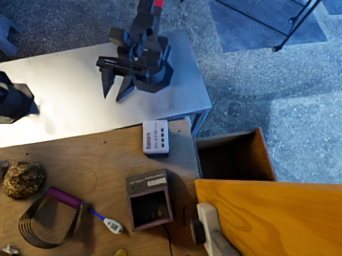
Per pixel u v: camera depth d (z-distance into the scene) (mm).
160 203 496
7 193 493
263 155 658
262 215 151
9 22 1619
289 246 119
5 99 690
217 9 1930
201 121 992
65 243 489
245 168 830
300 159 1452
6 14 1828
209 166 937
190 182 550
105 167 555
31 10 1850
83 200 524
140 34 526
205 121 1526
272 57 1760
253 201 164
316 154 1470
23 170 511
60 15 1840
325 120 1568
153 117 774
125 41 413
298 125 1545
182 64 862
